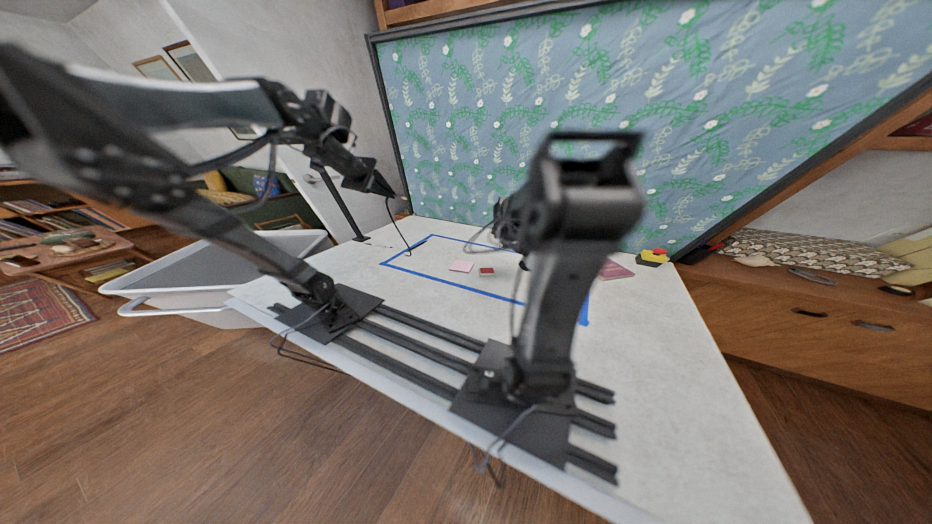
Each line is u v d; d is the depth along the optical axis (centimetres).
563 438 28.2
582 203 14.4
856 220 81.1
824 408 95.2
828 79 36.8
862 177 72.6
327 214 102.1
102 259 140.6
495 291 59.0
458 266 68.2
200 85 20.0
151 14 138.8
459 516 67.0
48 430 84.6
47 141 13.9
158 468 75.6
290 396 96.6
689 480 27.1
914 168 67.1
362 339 44.8
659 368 40.1
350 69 82.6
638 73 44.7
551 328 21.2
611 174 17.1
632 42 42.0
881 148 53.4
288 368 108.0
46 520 65.2
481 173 77.5
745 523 24.1
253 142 29.1
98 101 15.1
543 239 16.7
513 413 30.6
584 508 68.8
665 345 44.5
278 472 75.1
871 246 85.0
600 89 48.8
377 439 83.5
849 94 37.1
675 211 62.1
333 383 101.8
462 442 83.0
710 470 27.9
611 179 17.4
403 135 78.2
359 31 79.4
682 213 61.7
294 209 216.9
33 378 102.0
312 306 41.7
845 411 94.3
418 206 105.6
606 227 15.2
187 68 162.7
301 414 90.5
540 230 16.1
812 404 96.6
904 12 30.6
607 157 17.9
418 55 57.5
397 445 82.0
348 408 92.7
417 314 51.1
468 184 83.5
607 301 56.0
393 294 57.3
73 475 73.8
